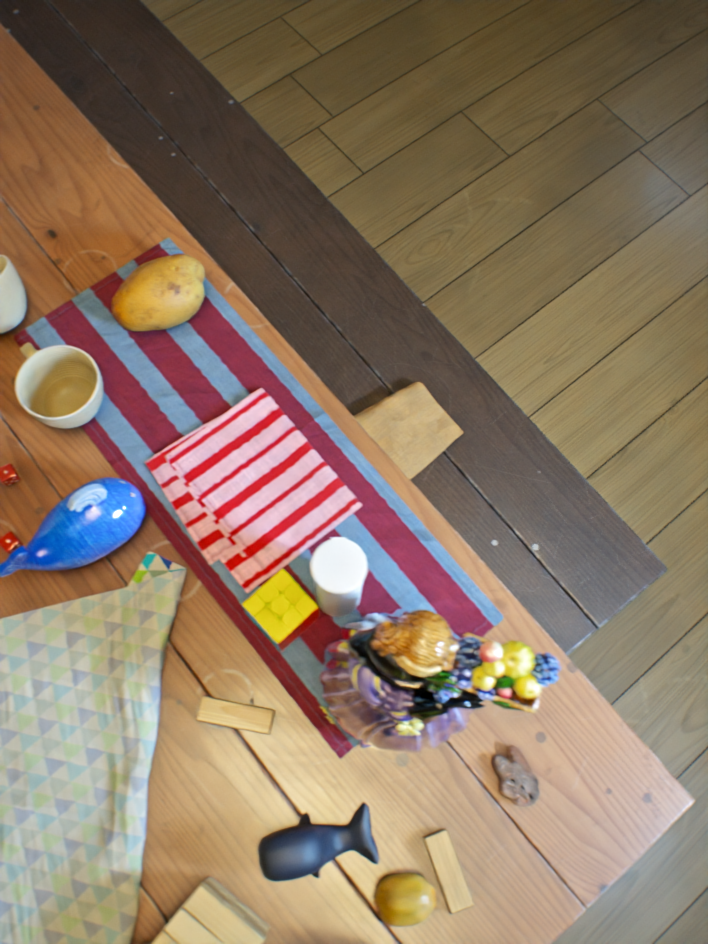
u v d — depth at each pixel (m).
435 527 0.949
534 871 0.828
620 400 1.846
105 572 0.919
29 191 1.089
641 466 1.793
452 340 1.374
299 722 0.871
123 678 0.863
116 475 0.958
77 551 0.863
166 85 1.540
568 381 1.858
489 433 1.318
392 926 0.807
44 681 0.875
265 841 0.778
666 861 1.521
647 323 1.916
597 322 1.912
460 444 1.310
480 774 0.859
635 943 1.470
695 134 2.117
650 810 0.851
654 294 1.944
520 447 1.312
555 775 0.861
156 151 1.486
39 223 1.073
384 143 2.069
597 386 1.856
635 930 1.478
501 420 1.327
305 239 1.432
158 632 0.875
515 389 1.847
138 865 0.807
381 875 0.823
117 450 0.967
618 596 1.234
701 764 1.584
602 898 1.497
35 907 0.798
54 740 0.854
